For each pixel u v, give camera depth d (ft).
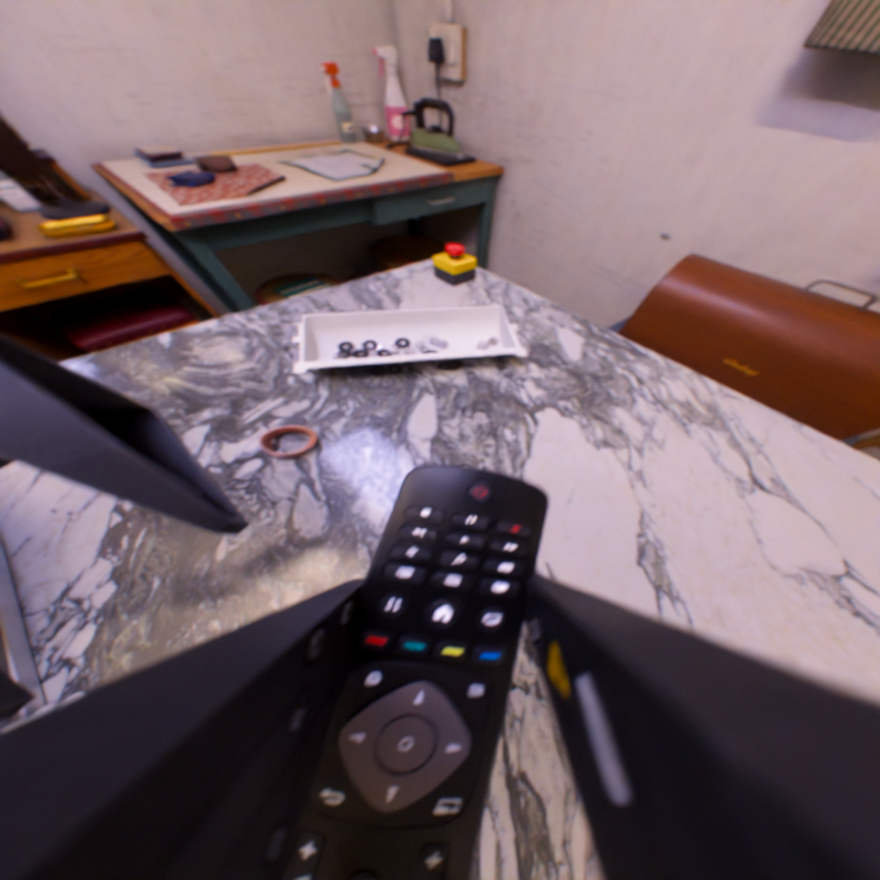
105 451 0.243
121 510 1.117
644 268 3.384
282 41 2.952
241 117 3.169
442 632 0.268
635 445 1.430
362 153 3.430
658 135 2.568
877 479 1.395
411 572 0.276
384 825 0.227
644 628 0.167
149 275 2.770
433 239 4.843
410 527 0.288
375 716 0.242
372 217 3.192
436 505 0.300
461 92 3.346
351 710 0.244
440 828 0.231
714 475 1.357
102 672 0.852
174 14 2.518
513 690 0.880
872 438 2.830
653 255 3.234
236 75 2.944
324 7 2.946
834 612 1.052
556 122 2.971
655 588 1.065
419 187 3.118
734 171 2.428
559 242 3.829
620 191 3.025
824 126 2.021
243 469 1.242
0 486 1.144
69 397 0.299
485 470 0.316
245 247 4.072
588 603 0.213
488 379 1.635
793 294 1.966
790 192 2.315
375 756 0.235
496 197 3.963
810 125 2.053
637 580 1.077
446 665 0.261
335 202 2.762
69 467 0.232
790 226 2.438
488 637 0.273
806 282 2.606
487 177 3.592
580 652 0.174
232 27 2.728
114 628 0.912
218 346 1.666
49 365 0.273
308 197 2.609
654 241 3.136
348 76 3.410
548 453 1.375
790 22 1.847
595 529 1.178
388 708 0.244
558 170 3.258
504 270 4.758
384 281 2.164
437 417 1.461
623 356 1.818
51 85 2.438
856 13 1.557
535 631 0.256
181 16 2.543
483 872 0.689
